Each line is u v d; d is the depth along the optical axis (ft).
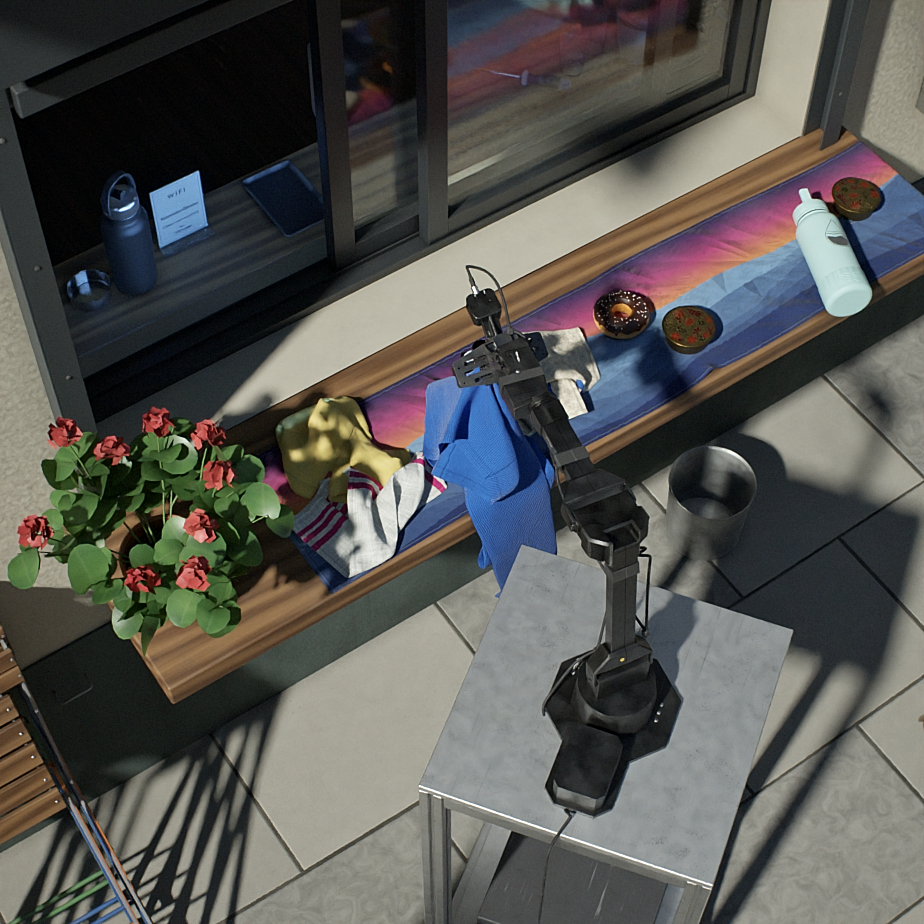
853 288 10.035
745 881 11.574
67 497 8.395
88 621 10.286
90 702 10.932
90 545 8.121
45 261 7.628
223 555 8.235
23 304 7.868
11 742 9.554
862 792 11.968
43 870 11.569
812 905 11.466
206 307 10.285
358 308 10.285
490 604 12.879
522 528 9.724
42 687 10.460
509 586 9.190
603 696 8.481
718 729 8.690
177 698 8.875
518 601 9.135
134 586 8.097
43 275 7.684
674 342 9.998
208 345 10.059
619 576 7.807
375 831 11.787
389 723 12.285
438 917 10.002
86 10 6.290
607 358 10.066
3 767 9.607
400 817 11.852
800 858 11.673
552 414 8.043
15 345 8.180
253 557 8.372
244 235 10.637
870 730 12.260
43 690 10.491
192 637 8.942
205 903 11.454
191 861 11.634
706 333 10.035
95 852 10.309
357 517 9.258
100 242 15.043
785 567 13.086
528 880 10.725
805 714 12.339
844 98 10.832
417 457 9.596
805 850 11.708
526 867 10.777
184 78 16.333
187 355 10.014
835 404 14.023
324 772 12.050
